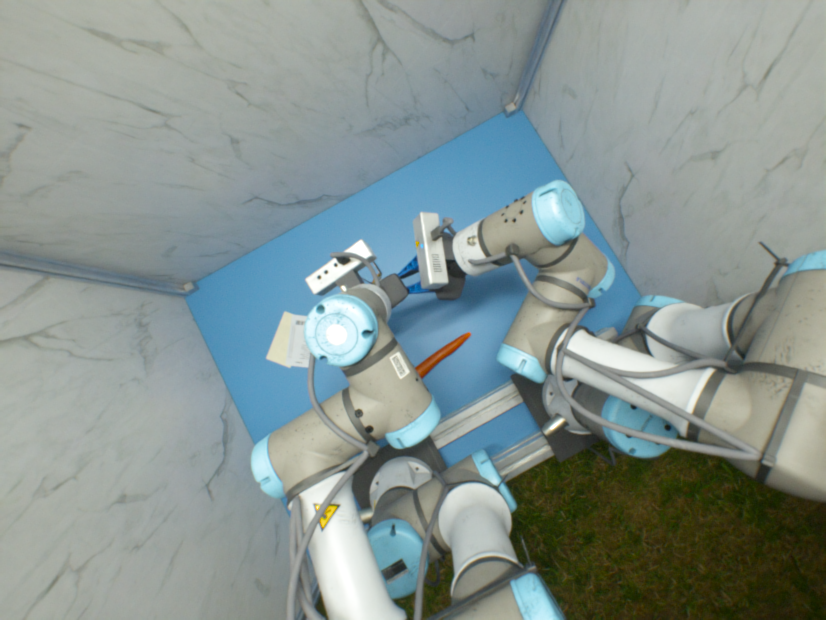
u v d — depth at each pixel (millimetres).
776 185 374
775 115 343
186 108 375
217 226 598
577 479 1358
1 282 414
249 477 638
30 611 297
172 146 409
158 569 411
